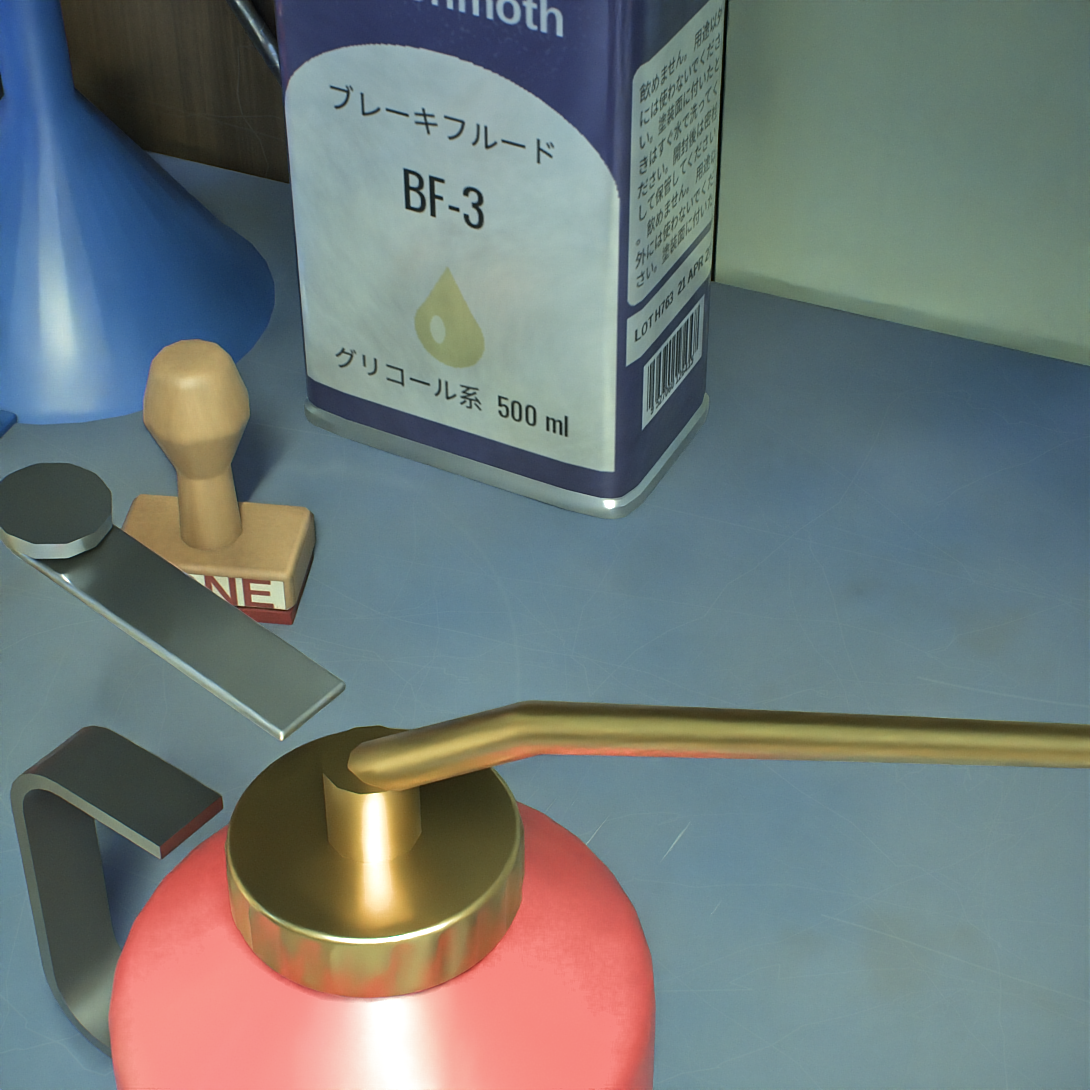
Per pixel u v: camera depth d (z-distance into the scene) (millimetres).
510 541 570
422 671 536
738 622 548
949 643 543
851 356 627
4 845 496
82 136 604
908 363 625
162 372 514
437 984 348
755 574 561
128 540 368
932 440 600
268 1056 350
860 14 611
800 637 544
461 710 526
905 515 577
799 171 646
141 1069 358
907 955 474
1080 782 510
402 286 562
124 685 532
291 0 529
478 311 555
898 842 497
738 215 662
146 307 611
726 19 636
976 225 635
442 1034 349
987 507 580
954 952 474
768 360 626
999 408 610
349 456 595
